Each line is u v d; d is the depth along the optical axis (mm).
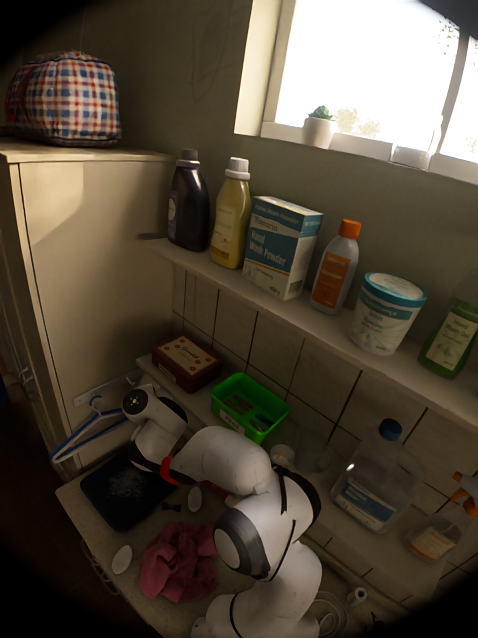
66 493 1035
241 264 754
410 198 522
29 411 2246
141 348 1089
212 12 648
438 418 600
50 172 628
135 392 770
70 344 859
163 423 765
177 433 779
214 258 765
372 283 494
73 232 730
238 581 893
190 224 792
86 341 898
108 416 1036
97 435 1060
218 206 707
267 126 767
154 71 833
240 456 536
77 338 869
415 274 555
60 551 1482
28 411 2244
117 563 854
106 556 885
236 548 433
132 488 1061
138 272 937
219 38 662
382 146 609
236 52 647
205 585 861
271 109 744
